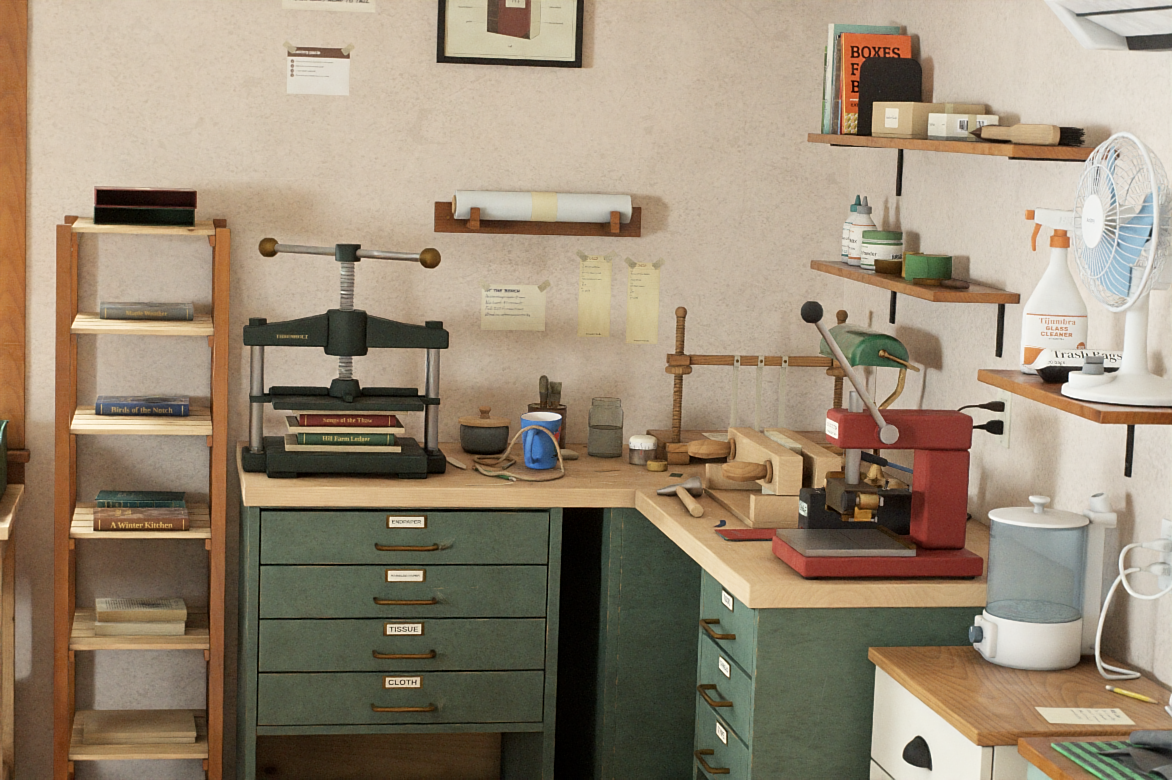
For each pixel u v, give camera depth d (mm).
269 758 5297
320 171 5178
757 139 5345
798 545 3895
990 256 4459
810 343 5431
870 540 3958
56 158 5072
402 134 5200
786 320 5413
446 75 5200
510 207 5165
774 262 5390
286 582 4655
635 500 4734
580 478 4846
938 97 4773
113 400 5016
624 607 4786
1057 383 3616
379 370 5259
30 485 5153
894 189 5057
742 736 3914
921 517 3955
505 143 5243
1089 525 3737
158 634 4928
